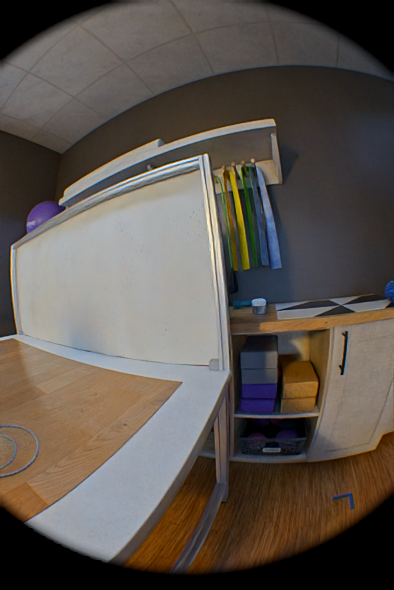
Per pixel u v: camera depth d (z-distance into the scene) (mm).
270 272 1082
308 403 630
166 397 398
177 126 1261
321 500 343
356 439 496
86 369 553
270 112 987
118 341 688
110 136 1538
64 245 789
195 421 306
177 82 1188
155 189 610
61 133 1521
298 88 862
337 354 568
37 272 902
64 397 367
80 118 1401
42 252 871
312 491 422
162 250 605
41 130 1329
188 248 578
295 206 1003
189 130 1225
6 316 1329
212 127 1158
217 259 519
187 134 1233
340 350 564
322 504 316
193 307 580
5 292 1345
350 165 827
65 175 1820
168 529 351
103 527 75
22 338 914
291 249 1030
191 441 251
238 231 1077
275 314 762
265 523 326
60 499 97
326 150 880
